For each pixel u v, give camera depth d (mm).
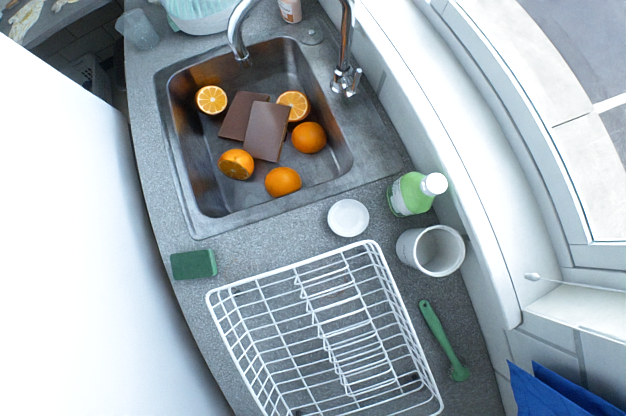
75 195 467
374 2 474
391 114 618
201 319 547
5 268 253
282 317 550
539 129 343
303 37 666
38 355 239
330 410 506
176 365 530
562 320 278
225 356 531
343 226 578
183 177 605
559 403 209
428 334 539
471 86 437
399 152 615
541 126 342
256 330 544
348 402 510
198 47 677
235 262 572
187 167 620
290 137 801
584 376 233
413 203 450
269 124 747
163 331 559
